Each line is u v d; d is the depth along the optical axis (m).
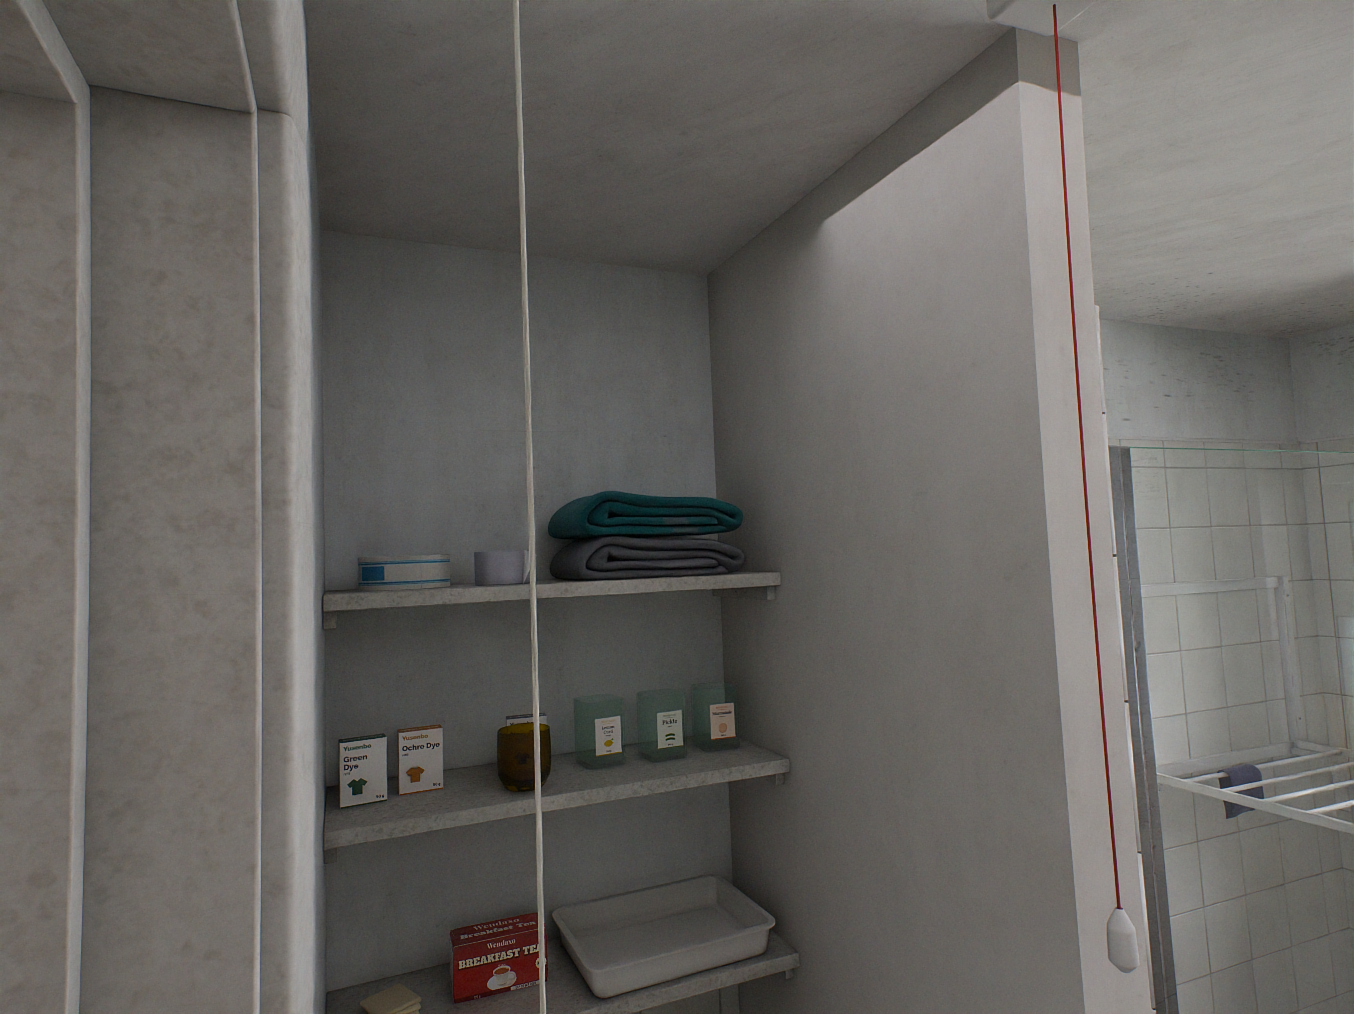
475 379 1.348
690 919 1.365
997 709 0.867
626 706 1.409
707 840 1.450
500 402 1.362
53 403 0.225
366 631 1.252
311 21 0.793
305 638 0.273
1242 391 2.143
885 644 1.043
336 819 1.052
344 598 1.032
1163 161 1.156
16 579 0.219
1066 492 0.818
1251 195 1.286
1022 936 0.841
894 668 1.027
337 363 1.265
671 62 0.875
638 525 1.243
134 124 0.248
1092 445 0.837
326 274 1.269
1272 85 0.977
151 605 0.240
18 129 0.227
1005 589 0.855
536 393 1.387
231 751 0.245
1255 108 1.027
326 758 1.217
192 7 0.212
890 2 0.796
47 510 0.222
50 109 0.230
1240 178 1.223
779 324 1.286
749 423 1.383
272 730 0.255
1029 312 0.822
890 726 1.036
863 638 1.087
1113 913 0.693
